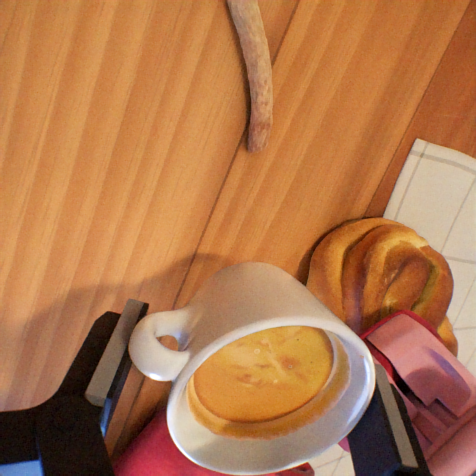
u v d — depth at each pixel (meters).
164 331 0.110
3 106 0.118
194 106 0.146
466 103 0.221
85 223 0.144
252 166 0.169
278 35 0.152
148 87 0.136
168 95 0.140
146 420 0.197
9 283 0.139
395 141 0.205
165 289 0.172
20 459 0.076
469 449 0.130
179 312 0.115
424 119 0.209
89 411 0.084
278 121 0.166
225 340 0.095
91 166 0.137
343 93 0.177
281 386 0.126
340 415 0.124
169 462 0.184
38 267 0.142
